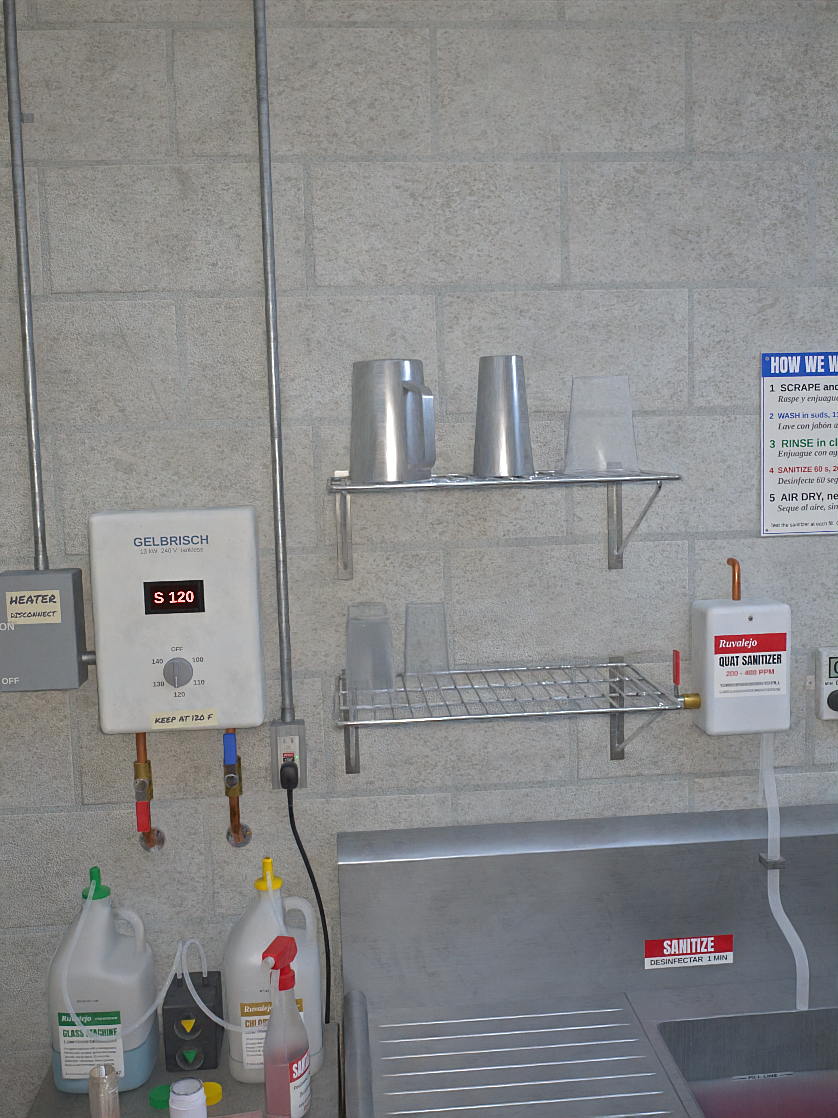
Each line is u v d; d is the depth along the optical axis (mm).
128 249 1780
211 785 1881
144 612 1747
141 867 1886
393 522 1860
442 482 1551
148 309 1794
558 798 1933
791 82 1838
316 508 1849
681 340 1867
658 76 1820
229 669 1767
